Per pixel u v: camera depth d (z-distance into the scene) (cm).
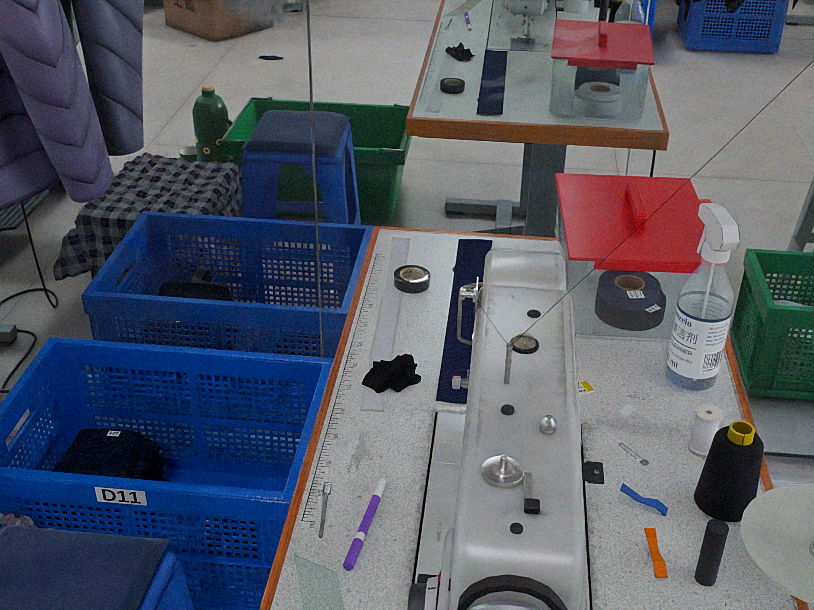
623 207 144.7
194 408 212.2
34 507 178.3
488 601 73.8
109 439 202.0
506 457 77.2
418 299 147.9
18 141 182.7
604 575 102.8
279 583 101.2
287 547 105.4
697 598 100.4
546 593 70.3
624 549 105.9
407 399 127.4
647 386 130.5
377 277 153.2
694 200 147.1
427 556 104.3
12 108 180.2
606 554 105.2
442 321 142.9
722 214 119.5
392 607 98.8
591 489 113.7
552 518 74.4
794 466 215.3
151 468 202.7
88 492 172.5
